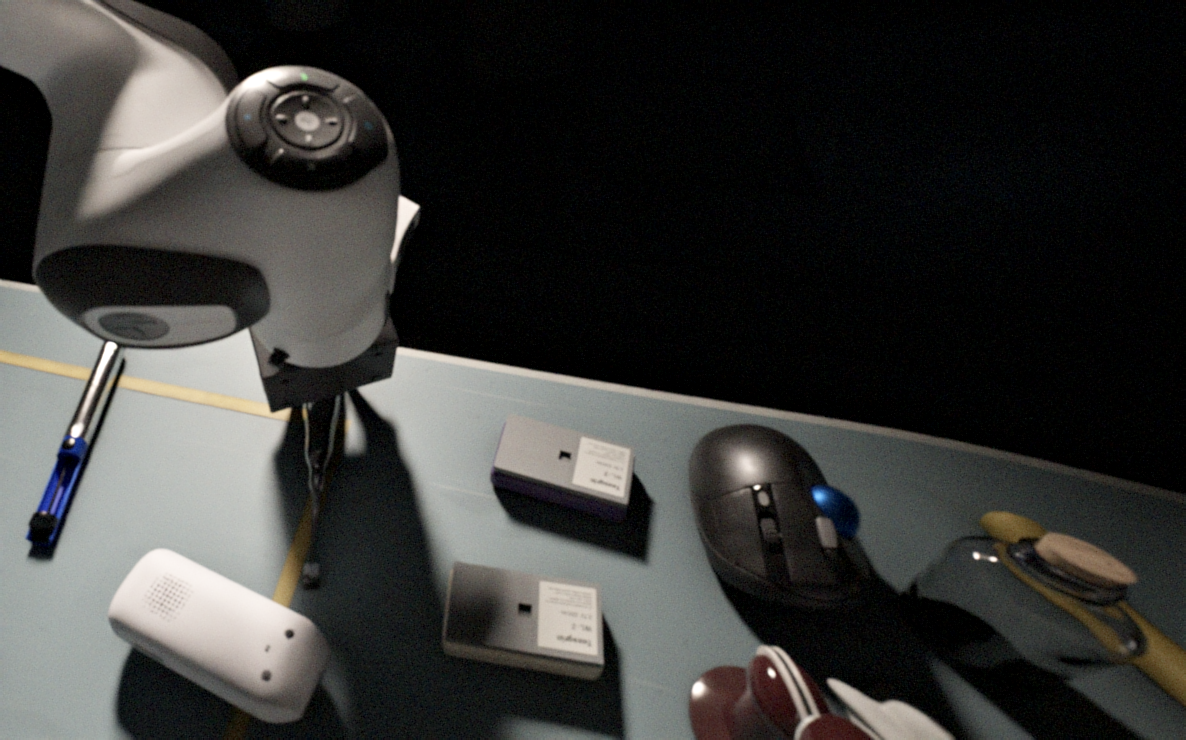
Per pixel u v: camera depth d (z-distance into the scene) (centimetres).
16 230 207.7
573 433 50.4
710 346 158.0
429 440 53.5
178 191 31.0
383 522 48.8
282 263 32.9
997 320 158.2
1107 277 167.1
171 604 41.1
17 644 43.9
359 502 50.1
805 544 40.9
